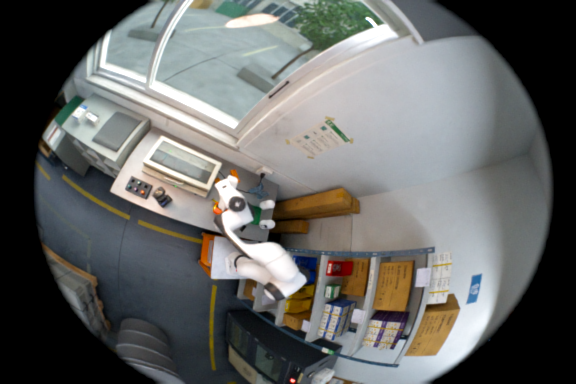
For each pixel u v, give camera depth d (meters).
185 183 0.755
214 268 0.882
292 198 1.681
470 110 0.273
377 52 0.261
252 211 0.618
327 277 0.862
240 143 0.869
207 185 0.801
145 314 0.522
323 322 0.675
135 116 0.512
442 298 0.304
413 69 0.268
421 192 0.970
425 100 0.373
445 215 0.742
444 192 0.805
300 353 0.544
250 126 0.800
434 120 0.445
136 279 0.694
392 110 0.490
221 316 1.134
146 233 0.978
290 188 1.429
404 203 1.056
